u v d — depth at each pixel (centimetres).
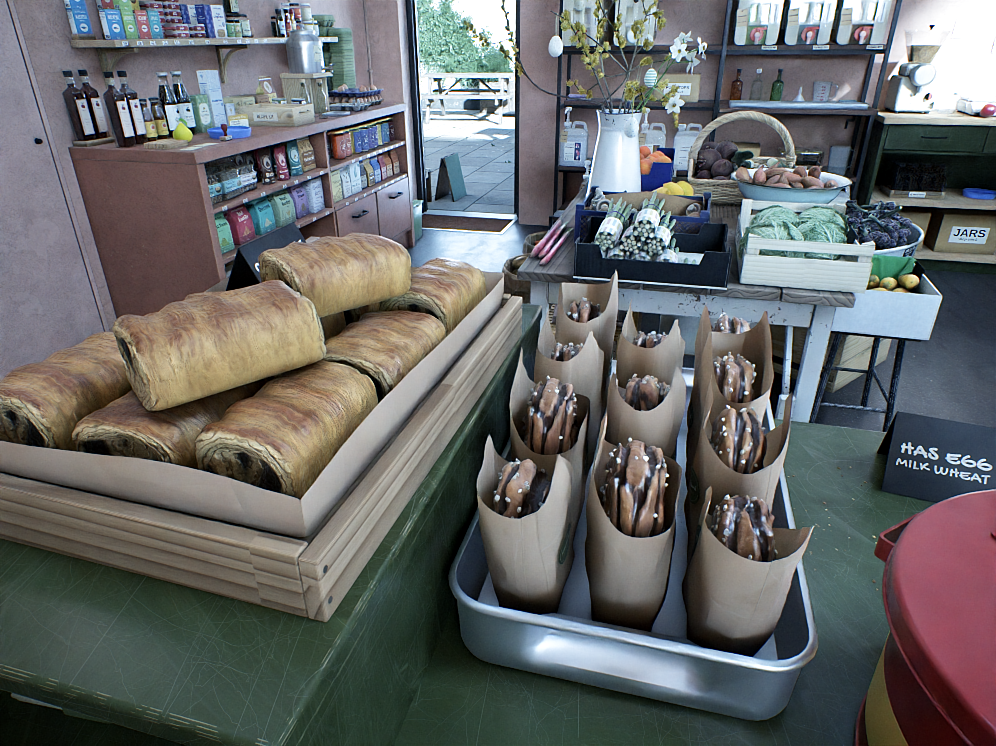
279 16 360.8
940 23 401.7
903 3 402.4
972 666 33.0
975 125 373.9
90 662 34.0
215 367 39.5
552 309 241.6
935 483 68.5
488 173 720.7
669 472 51.2
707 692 46.3
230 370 40.1
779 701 45.8
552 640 49.6
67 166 268.7
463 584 53.1
